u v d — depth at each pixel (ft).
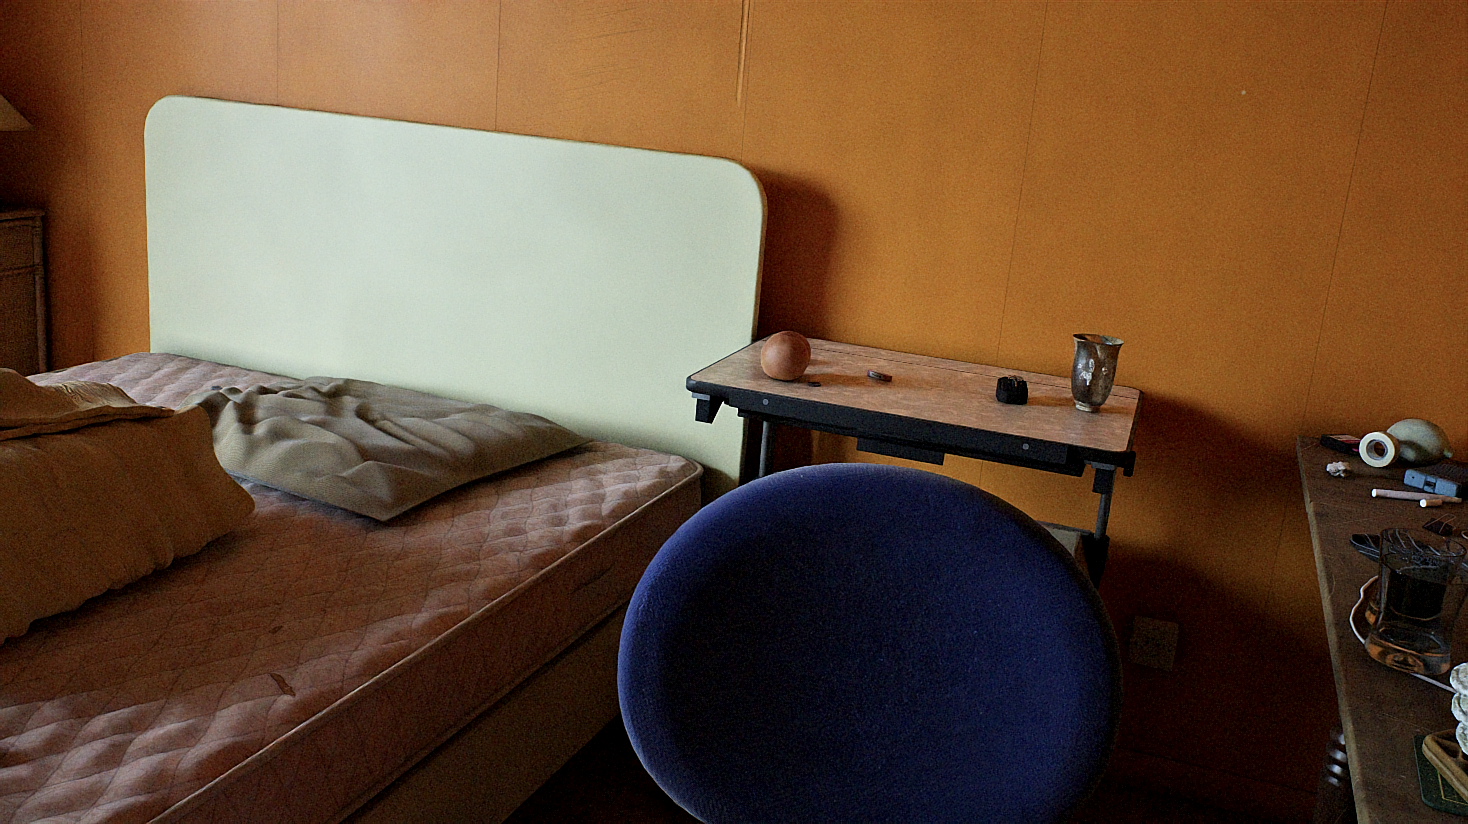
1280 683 7.714
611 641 7.130
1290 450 7.426
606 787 7.591
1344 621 4.663
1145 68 7.263
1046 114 7.489
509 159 8.339
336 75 8.992
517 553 6.417
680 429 8.287
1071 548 7.501
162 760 4.341
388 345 8.980
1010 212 7.670
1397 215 6.998
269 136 8.986
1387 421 7.225
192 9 9.271
